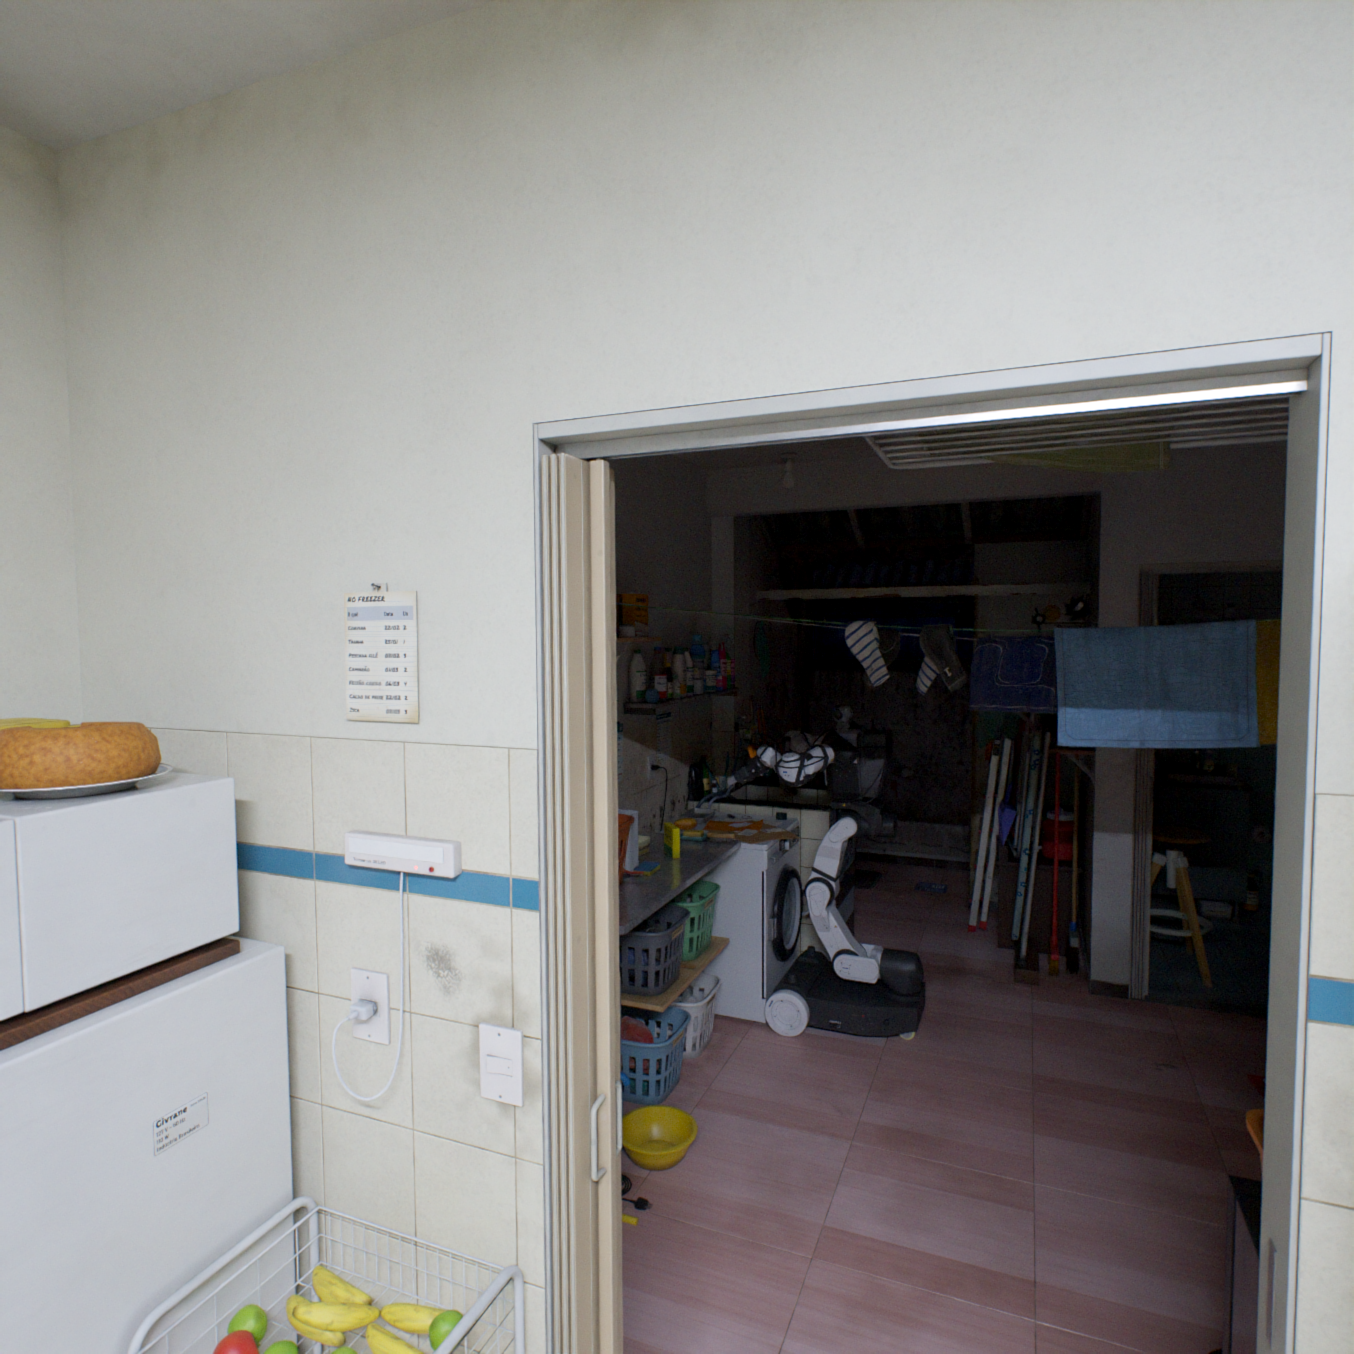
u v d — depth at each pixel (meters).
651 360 1.171
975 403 1.060
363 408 1.367
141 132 1.526
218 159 1.458
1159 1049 3.667
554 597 1.236
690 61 1.127
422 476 1.330
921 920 5.310
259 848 1.505
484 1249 1.361
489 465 1.281
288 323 1.418
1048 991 4.260
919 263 1.030
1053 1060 3.579
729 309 1.124
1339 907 0.900
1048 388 1.002
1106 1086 3.373
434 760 1.346
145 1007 1.202
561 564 1.231
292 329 1.415
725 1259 2.457
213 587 1.518
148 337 1.547
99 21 1.272
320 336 1.393
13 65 1.370
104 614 1.634
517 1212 1.332
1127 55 0.935
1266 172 0.892
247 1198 1.366
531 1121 1.312
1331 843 0.900
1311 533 0.907
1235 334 0.911
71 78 1.402
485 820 1.315
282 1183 1.431
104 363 1.596
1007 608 5.333
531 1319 1.333
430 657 1.343
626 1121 3.002
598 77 1.179
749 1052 3.661
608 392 1.199
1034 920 4.763
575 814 1.263
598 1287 1.356
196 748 1.552
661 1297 2.318
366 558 1.381
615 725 1.366
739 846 3.794
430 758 1.349
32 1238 1.069
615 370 1.193
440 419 1.311
